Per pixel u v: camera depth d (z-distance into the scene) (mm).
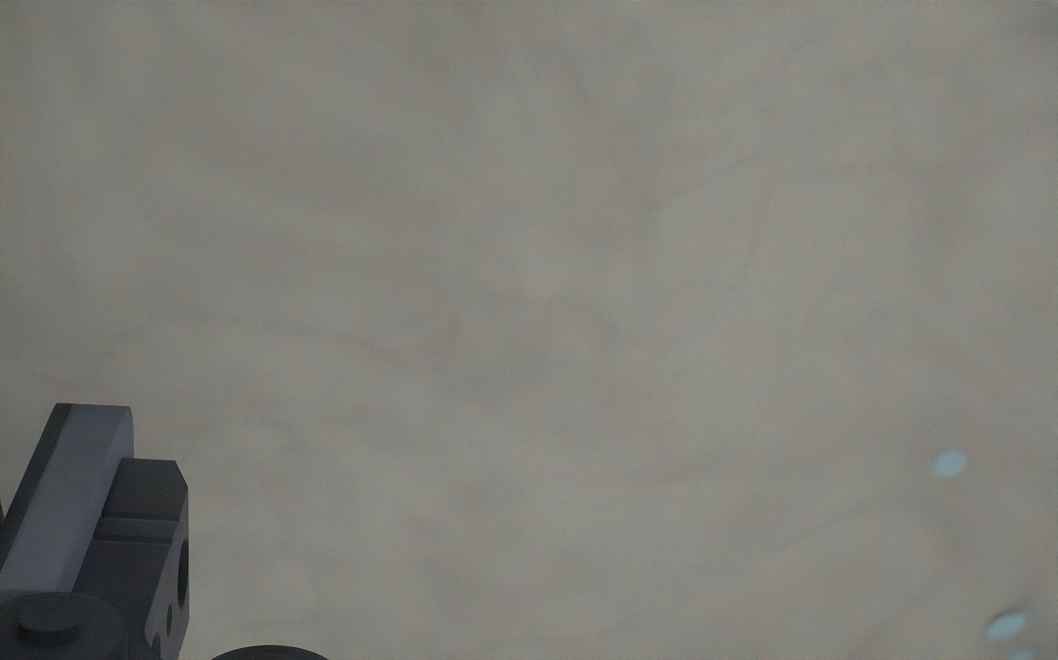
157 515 233
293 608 296
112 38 291
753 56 289
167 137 292
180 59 291
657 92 289
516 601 295
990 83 288
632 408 293
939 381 291
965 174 289
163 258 293
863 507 293
